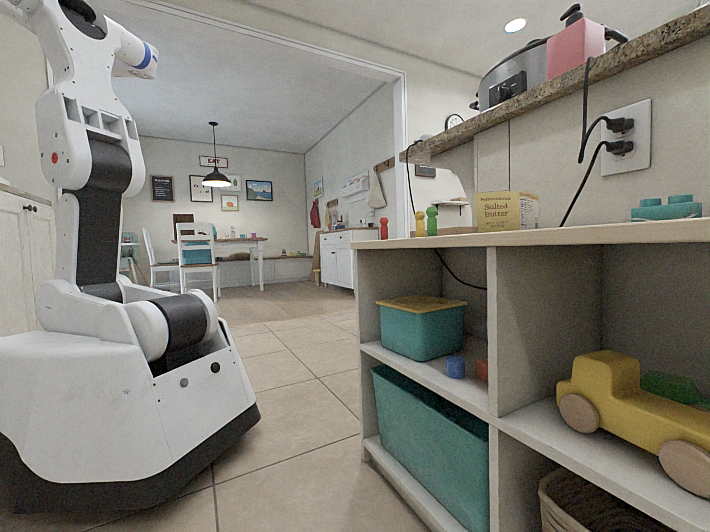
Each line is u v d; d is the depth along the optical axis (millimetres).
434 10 2419
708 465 288
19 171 1749
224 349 903
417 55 2986
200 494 740
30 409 658
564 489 464
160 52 2807
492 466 456
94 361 674
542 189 678
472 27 2625
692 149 473
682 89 479
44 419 654
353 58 2678
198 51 2812
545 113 663
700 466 293
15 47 1726
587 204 603
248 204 5502
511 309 450
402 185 2991
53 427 651
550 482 447
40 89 1779
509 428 427
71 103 839
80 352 681
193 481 782
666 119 497
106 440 647
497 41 2820
